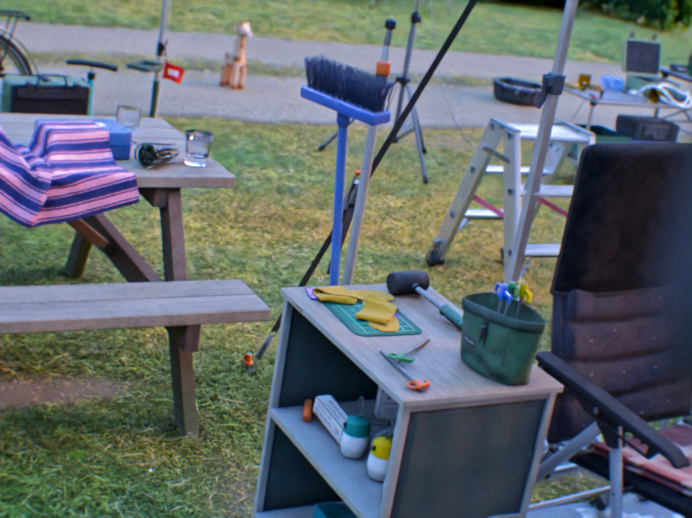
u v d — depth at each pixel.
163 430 3.653
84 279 4.733
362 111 2.727
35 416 3.612
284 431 2.935
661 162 2.928
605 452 2.922
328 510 3.129
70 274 4.722
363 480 2.735
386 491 2.511
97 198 3.588
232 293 3.649
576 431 2.999
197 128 7.343
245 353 4.310
